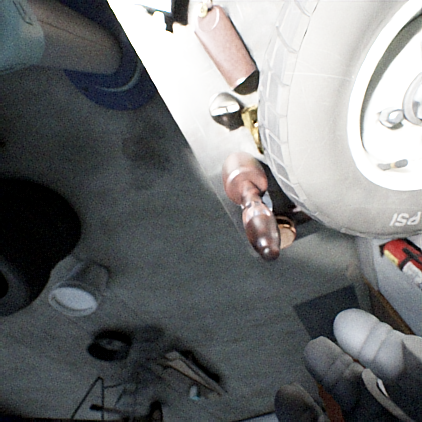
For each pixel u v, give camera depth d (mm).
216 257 1724
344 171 270
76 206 1424
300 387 79
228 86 382
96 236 1553
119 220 1497
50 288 1784
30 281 1046
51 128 1179
